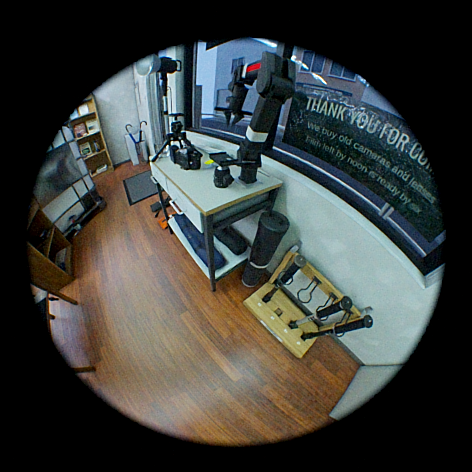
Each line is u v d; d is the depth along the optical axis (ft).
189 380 1.941
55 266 2.050
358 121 0.994
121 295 2.804
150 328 2.489
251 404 1.708
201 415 1.479
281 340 2.506
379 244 1.249
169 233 4.165
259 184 1.770
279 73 0.671
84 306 2.360
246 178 1.673
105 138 5.669
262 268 2.639
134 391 1.534
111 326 2.286
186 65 1.971
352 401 1.316
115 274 3.105
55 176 2.212
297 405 1.647
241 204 1.876
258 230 2.074
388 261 1.202
